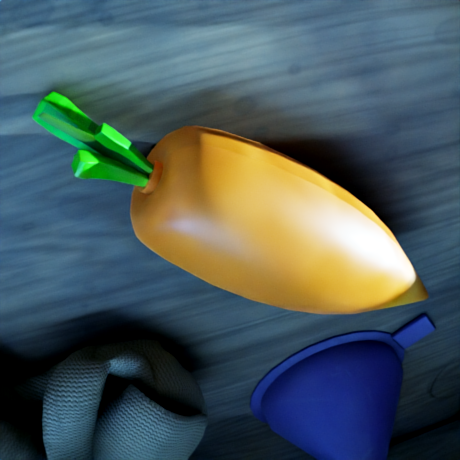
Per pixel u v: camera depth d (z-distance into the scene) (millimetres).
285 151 171
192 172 131
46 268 178
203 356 233
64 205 163
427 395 330
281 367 253
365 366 247
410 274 176
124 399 187
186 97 150
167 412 186
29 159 149
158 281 195
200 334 222
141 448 184
